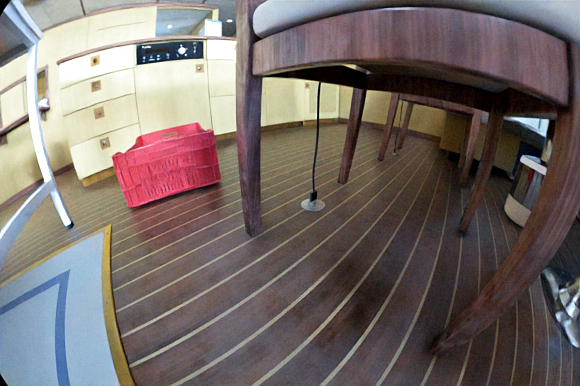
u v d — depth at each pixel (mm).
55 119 921
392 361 182
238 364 190
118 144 838
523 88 56
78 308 175
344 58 152
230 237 442
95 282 248
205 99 1179
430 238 414
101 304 209
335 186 687
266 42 207
